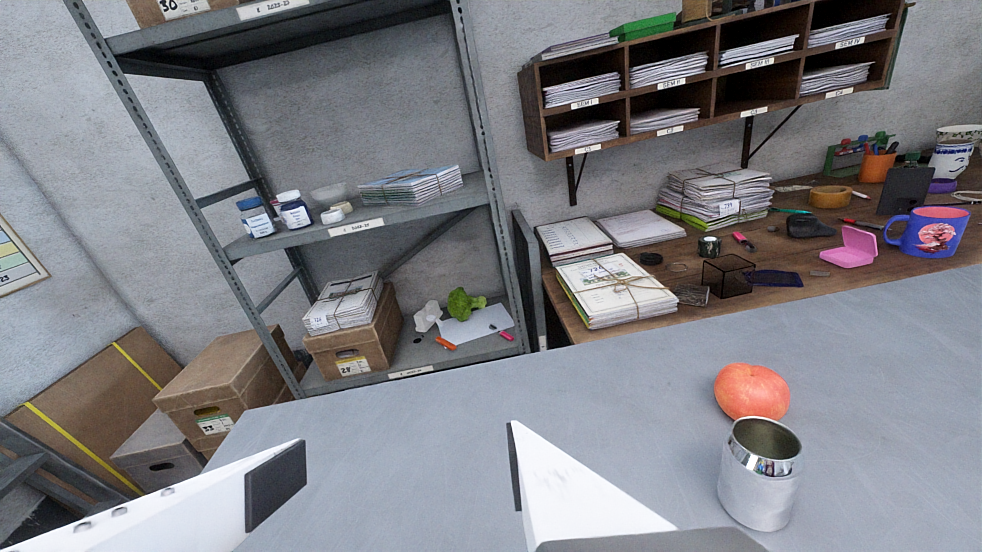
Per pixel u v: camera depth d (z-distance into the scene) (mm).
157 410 1454
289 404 751
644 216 1424
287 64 1267
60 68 1236
